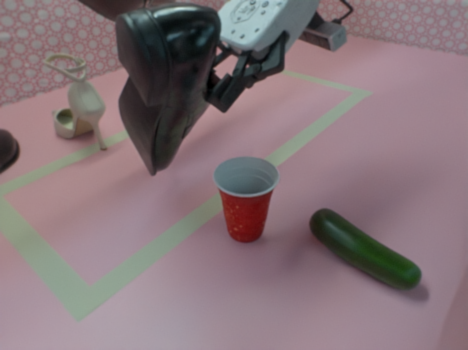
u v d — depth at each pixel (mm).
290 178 565
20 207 513
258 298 387
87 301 385
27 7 749
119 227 478
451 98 812
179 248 447
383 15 1149
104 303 383
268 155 621
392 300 383
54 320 367
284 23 346
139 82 296
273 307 377
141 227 478
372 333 353
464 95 825
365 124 712
